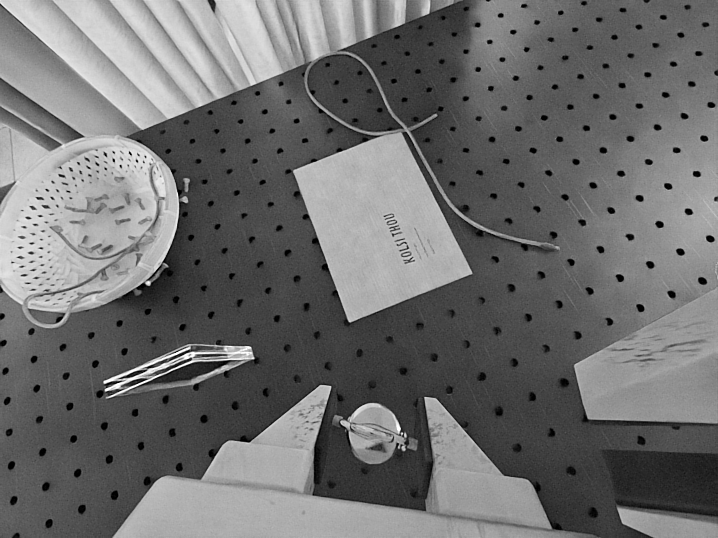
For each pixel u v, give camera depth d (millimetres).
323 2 702
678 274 455
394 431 88
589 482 399
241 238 533
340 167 548
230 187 562
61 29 542
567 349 442
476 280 479
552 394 429
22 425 483
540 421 422
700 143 504
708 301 58
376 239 507
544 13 602
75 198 568
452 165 534
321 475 85
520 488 69
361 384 454
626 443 406
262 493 55
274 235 529
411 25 624
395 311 478
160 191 561
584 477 401
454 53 596
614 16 585
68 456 465
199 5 591
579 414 420
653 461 68
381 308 477
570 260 480
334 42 777
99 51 615
